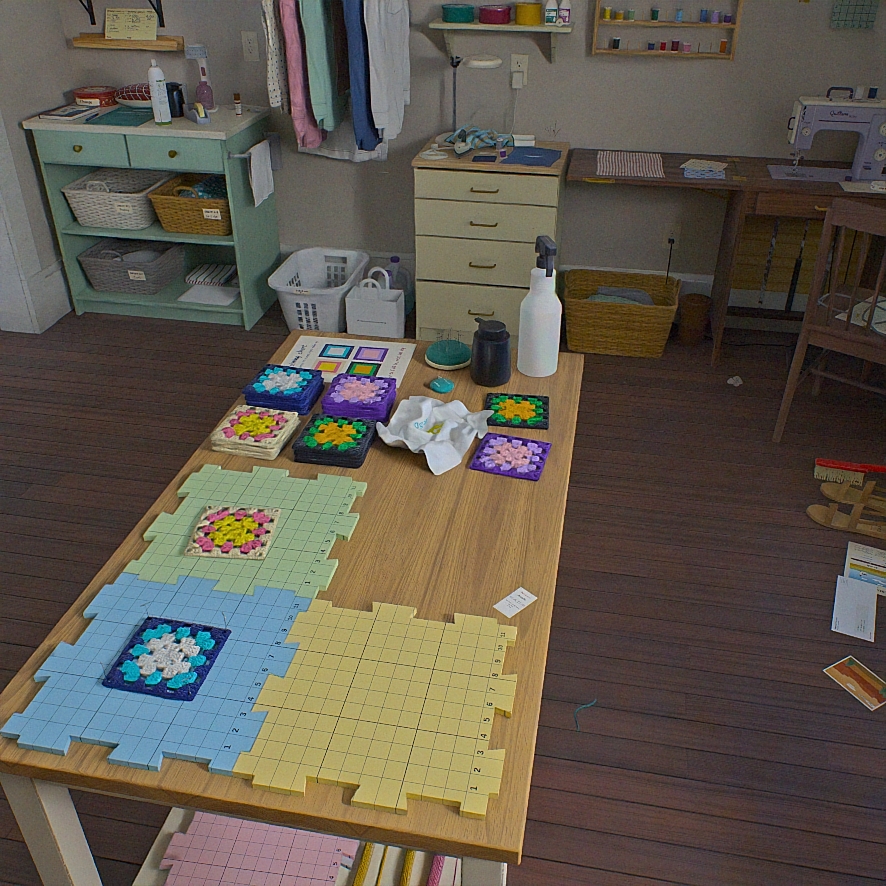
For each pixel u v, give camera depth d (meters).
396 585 1.326
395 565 1.365
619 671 2.187
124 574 1.328
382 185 3.906
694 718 2.064
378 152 3.801
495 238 3.458
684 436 3.141
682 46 3.391
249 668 1.169
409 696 1.130
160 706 1.113
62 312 3.976
